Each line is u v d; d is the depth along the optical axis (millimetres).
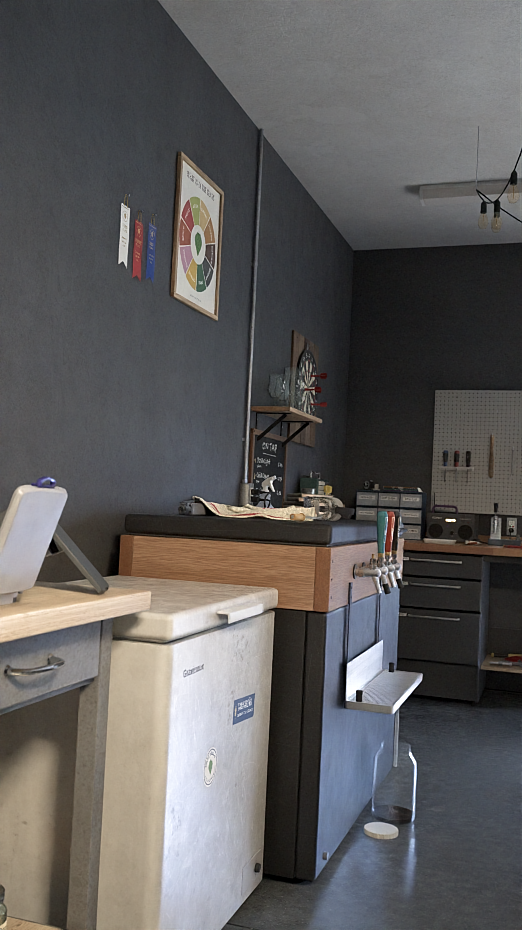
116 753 1863
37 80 2411
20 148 2346
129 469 2992
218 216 3658
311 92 3717
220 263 3668
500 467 5568
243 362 4012
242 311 3979
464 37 3229
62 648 1601
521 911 2461
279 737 2566
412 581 5140
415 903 2480
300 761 2547
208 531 2673
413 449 5773
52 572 2559
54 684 1579
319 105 3834
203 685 2025
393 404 5832
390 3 3034
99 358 2777
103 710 1757
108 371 2834
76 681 1651
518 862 2807
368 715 3152
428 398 5761
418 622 5116
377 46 3321
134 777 1847
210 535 2672
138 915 1826
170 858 1880
